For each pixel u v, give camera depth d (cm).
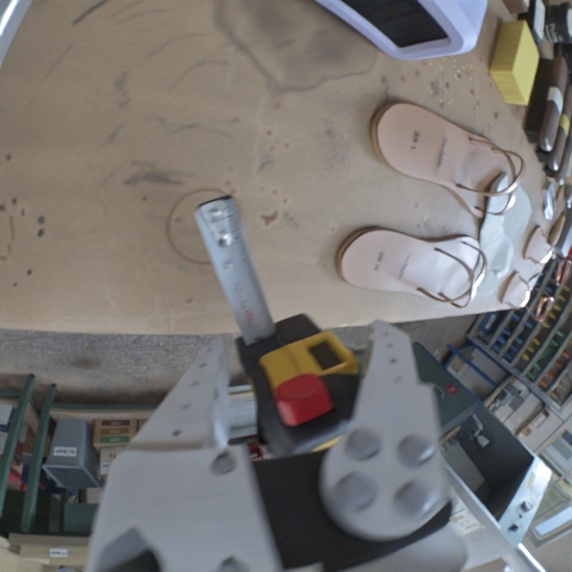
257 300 11.4
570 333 178.2
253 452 209.4
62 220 11.5
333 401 7.9
